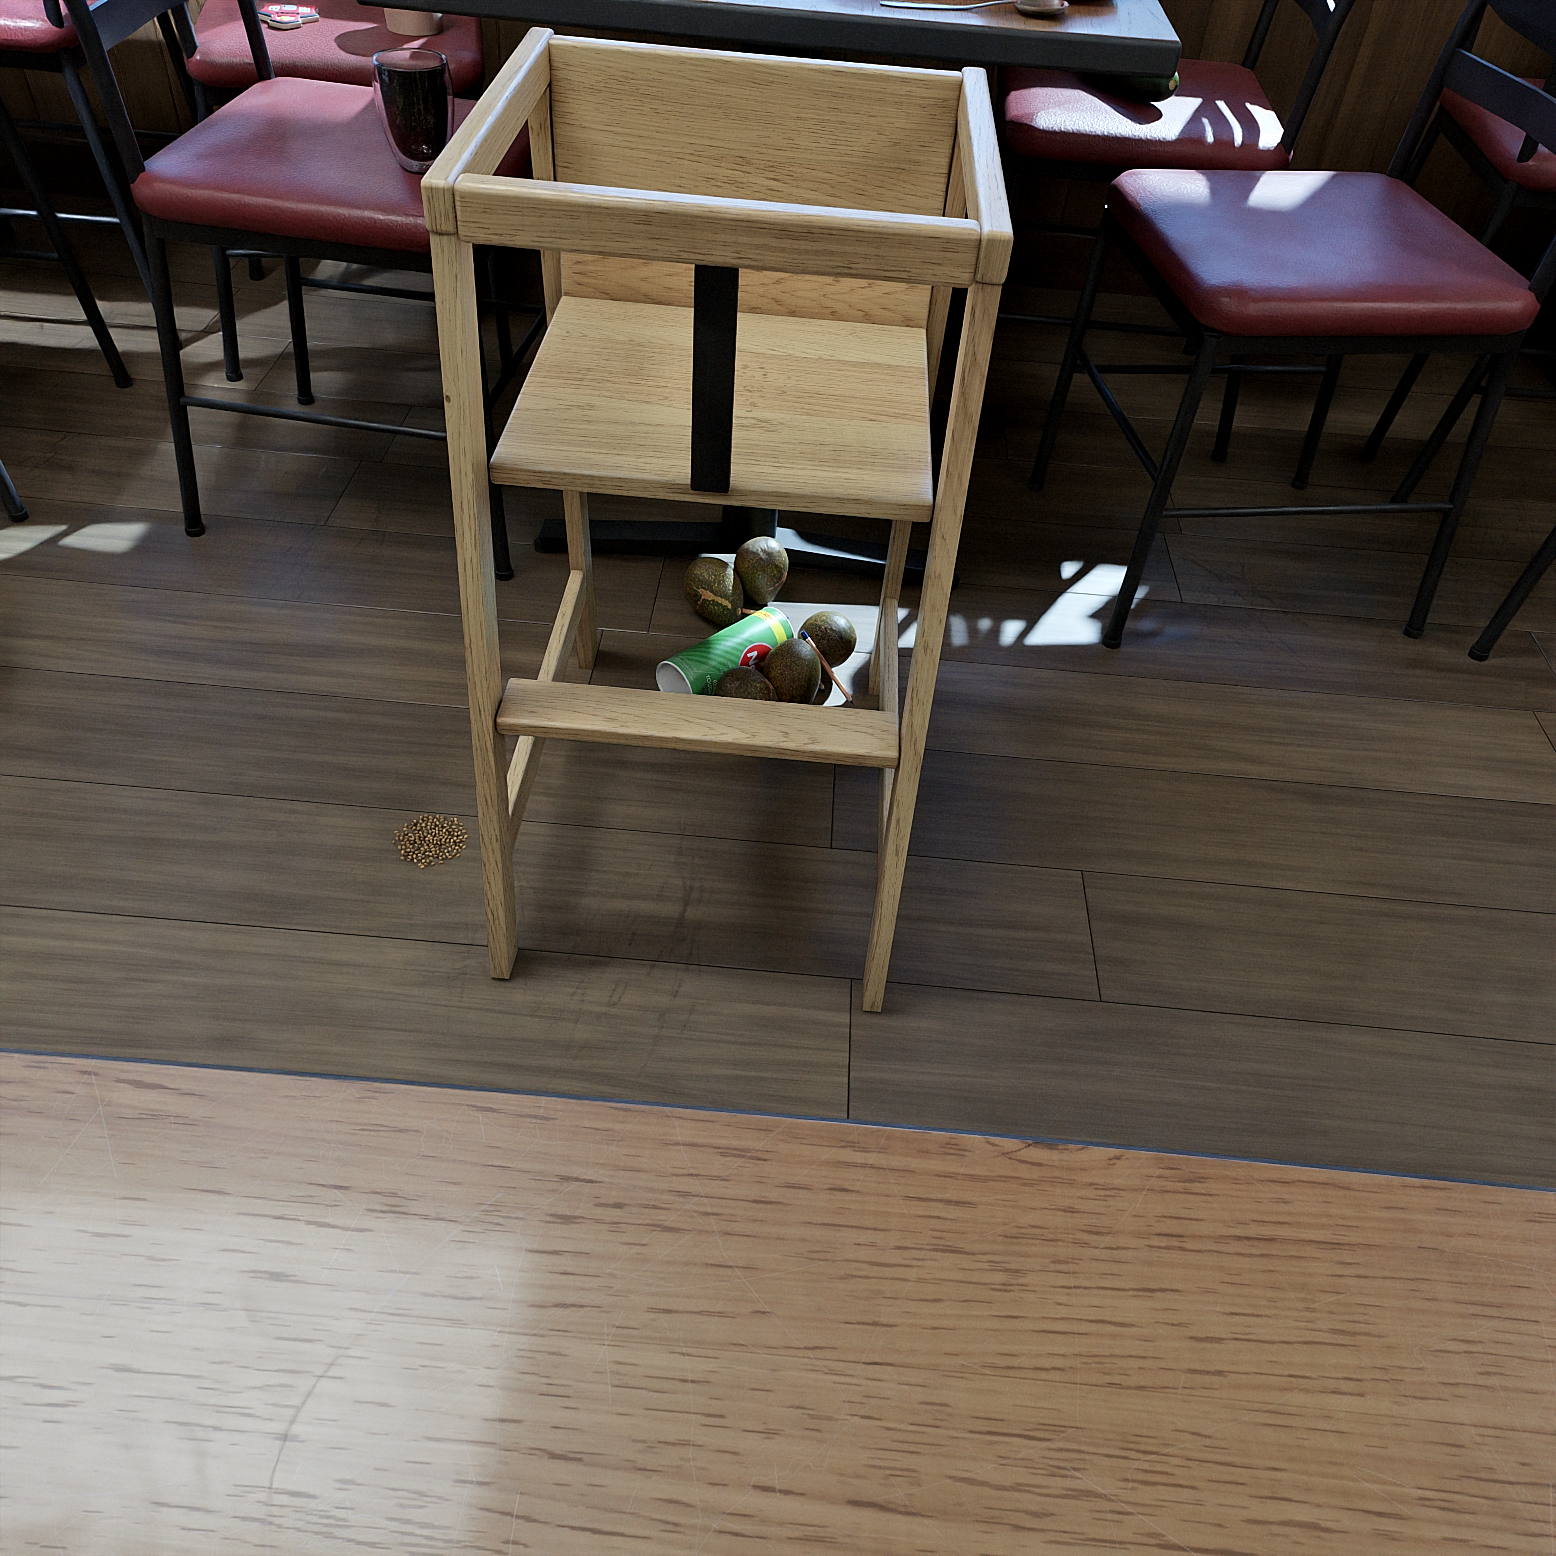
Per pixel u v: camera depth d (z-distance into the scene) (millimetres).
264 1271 324
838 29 1215
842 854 1460
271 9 1944
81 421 2022
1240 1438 310
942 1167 355
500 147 981
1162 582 1896
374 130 1641
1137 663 1751
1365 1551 295
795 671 1591
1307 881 1477
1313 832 1535
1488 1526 300
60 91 2509
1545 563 1699
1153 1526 295
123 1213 332
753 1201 345
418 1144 351
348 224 1489
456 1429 300
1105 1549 291
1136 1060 1284
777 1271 331
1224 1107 1252
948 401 2260
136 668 1613
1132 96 1933
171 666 1620
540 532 1826
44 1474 289
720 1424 304
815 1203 345
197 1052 1224
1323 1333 329
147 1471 290
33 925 1319
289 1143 349
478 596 1051
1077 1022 1313
